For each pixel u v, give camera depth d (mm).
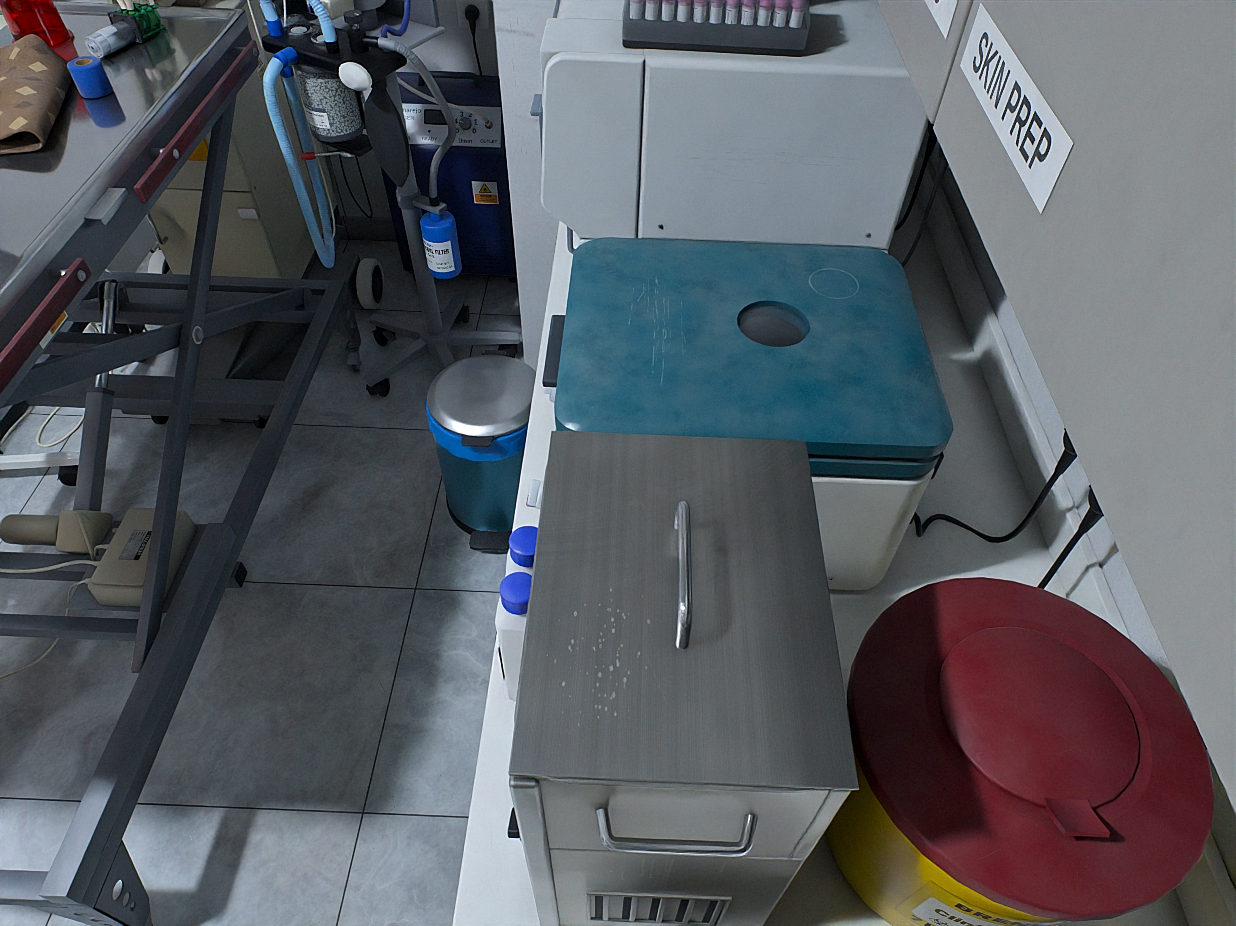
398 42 1487
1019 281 278
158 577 1446
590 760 407
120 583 1518
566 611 462
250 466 1750
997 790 513
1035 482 943
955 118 340
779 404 693
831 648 451
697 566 484
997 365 1053
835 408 692
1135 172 215
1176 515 194
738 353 735
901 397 703
